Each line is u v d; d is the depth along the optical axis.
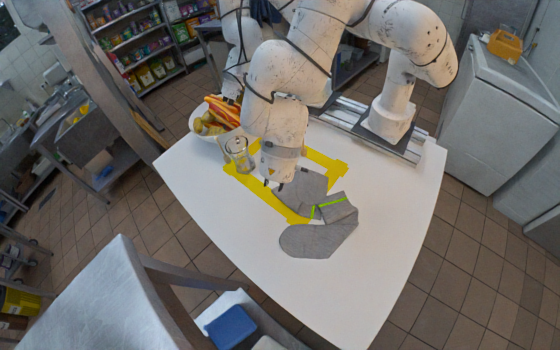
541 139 0.563
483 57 0.775
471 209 1.049
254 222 0.459
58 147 0.646
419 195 0.454
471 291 0.717
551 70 0.606
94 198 1.420
